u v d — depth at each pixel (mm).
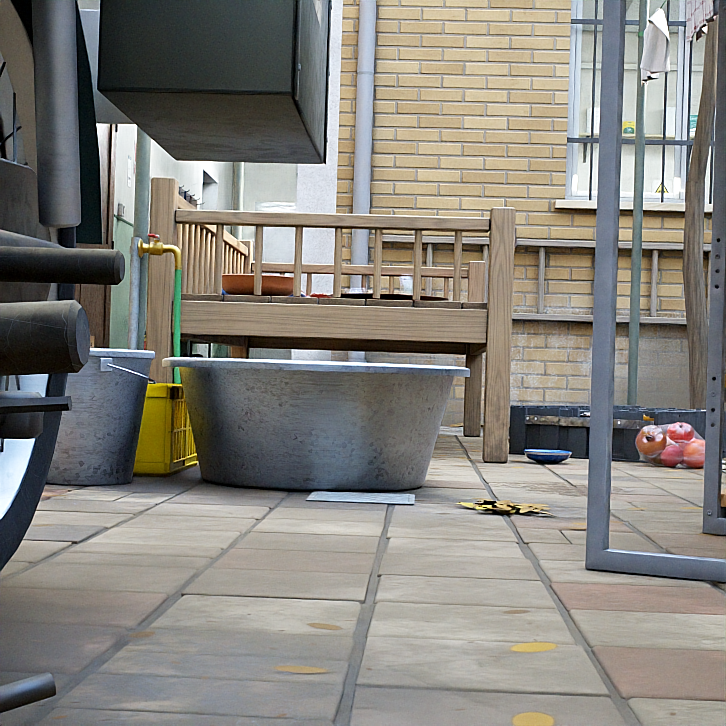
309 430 2760
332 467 2781
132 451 2842
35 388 1421
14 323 604
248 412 2782
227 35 1130
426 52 7088
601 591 1582
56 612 1323
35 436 904
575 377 7042
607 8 1755
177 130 1306
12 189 1127
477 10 7078
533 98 7063
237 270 5697
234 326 4047
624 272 7036
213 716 942
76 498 2494
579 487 3167
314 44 1310
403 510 2484
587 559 1751
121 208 9377
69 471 2762
